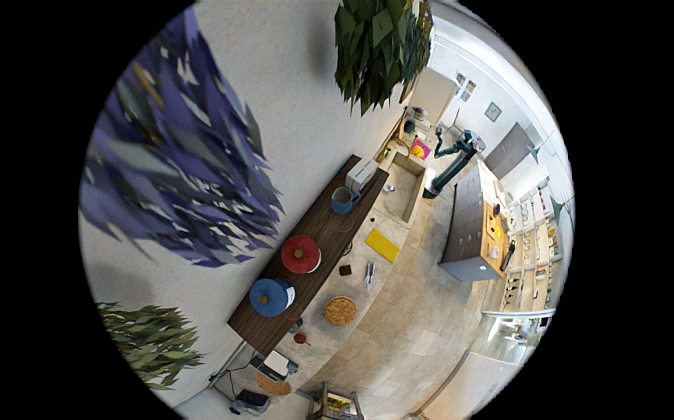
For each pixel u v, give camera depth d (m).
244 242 0.291
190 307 0.183
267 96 0.147
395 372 1.176
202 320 0.232
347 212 0.535
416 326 1.483
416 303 1.631
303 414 0.592
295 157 0.296
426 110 1.648
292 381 0.639
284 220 0.419
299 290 0.433
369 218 1.173
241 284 0.364
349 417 0.492
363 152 0.831
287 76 0.145
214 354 0.360
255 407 0.346
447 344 1.239
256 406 0.363
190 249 0.067
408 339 1.411
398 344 1.396
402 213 1.395
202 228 0.065
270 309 0.301
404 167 1.602
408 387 0.971
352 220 0.523
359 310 0.888
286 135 0.231
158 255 0.102
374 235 1.115
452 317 1.442
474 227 1.323
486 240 1.045
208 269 0.212
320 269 0.460
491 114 1.642
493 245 1.011
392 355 1.326
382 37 0.075
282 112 0.189
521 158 1.208
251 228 0.083
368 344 1.439
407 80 0.226
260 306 0.302
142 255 0.076
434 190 2.042
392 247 1.075
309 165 0.369
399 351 1.342
